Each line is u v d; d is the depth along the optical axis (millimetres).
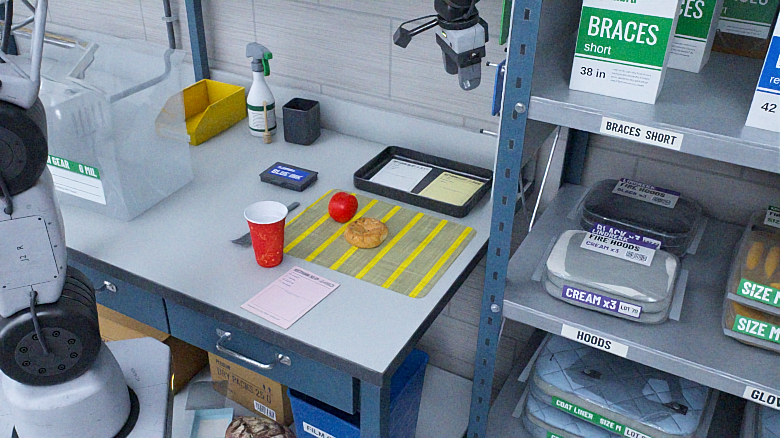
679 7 993
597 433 1403
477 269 1876
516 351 1942
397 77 1724
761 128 958
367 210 1527
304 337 1177
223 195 1570
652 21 972
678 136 966
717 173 1460
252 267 1342
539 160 1642
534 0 972
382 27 1680
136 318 1463
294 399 1570
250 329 1220
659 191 1435
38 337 1067
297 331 1190
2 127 918
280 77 1899
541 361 1450
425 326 1232
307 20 1774
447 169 1686
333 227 1466
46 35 1955
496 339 1287
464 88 1238
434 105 1710
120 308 1475
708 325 1195
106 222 1465
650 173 1528
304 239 1425
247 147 1777
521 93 1044
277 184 1608
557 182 1646
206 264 1347
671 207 1381
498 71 1090
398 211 1526
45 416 1142
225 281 1303
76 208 1510
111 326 1913
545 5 1134
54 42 1941
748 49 1209
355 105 1795
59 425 1157
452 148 1715
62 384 1151
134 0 2028
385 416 1272
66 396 1152
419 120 1724
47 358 1093
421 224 1483
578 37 1027
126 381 1362
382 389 1221
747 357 1130
